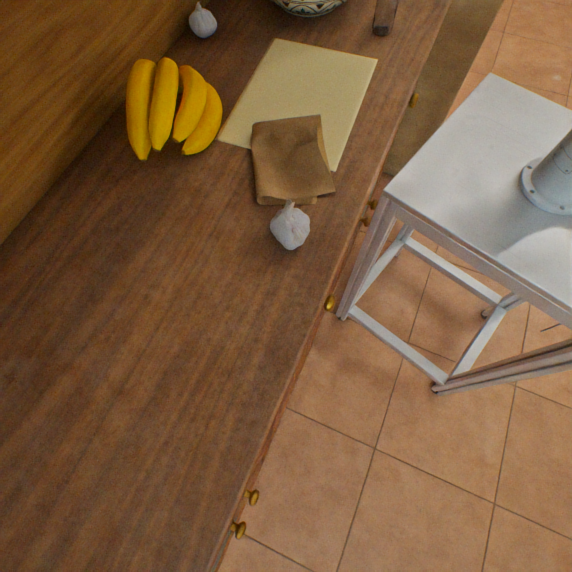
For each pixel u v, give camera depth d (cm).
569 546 106.3
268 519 110.6
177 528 36.4
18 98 45.2
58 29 46.7
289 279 47.3
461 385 105.1
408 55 64.6
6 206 49.0
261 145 54.9
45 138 50.6
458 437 118.8
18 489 38.1
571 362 63.3
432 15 69.1
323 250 48.9
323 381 126.9
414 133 138.3
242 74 63.5
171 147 56.9
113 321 45.4
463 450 117.2
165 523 36.6
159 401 41.4
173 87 50.9
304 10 65.7
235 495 37.4
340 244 49.3
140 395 41.7
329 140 56.9
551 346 68.3
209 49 66.4
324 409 123.2
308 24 68.8
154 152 56.6
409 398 124.1
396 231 151.1
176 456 39.0
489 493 112.2
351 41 66.5
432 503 111.4
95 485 38.1
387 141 56.6
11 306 46.5
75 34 49.0
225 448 39.3
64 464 38.9
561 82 184.8
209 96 56.3
